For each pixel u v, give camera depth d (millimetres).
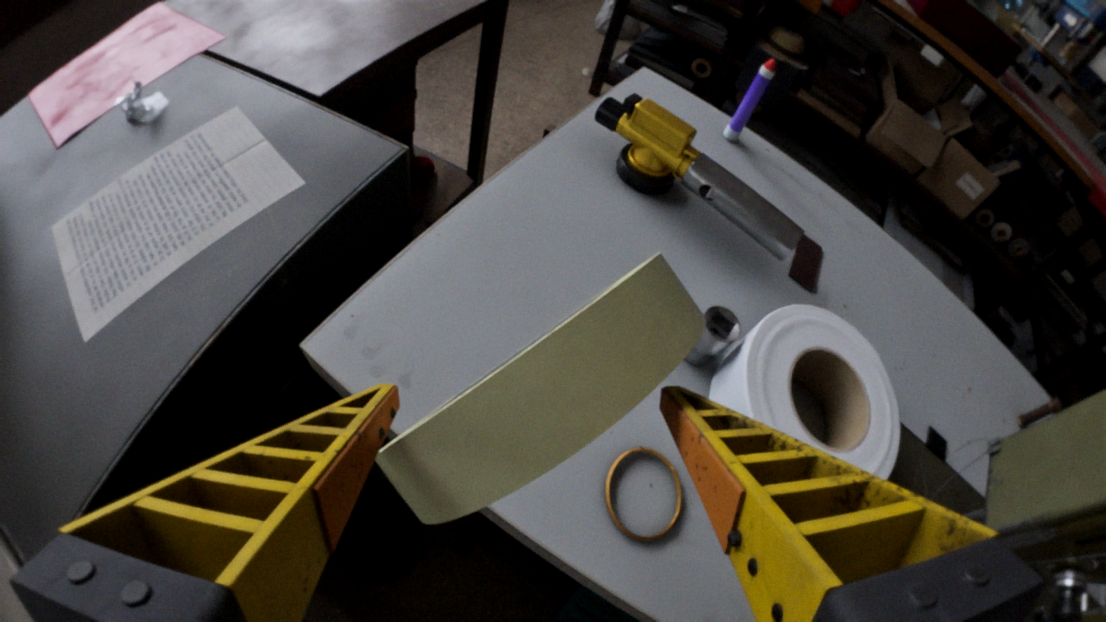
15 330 252
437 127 1543
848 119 1315
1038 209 1477
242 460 82
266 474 83
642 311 115
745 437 97
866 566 63
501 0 639
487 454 105
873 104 1224
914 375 400
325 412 106
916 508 61
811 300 418
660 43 1619
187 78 433
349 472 89
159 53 454
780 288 417
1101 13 1020
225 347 313
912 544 62
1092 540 147
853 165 1625
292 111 424
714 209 451
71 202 323
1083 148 1018
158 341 285
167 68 439
